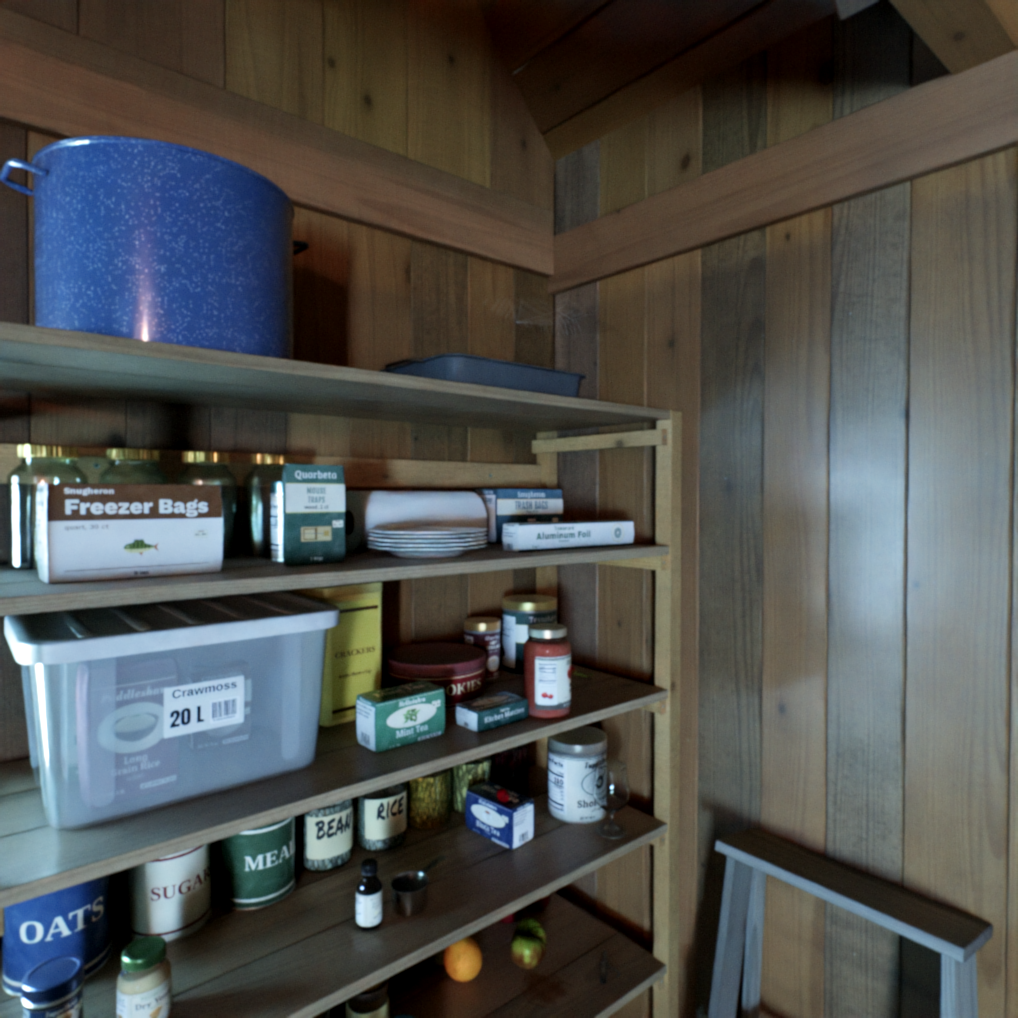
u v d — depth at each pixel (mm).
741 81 1345
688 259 1443
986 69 1011
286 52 1292
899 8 900
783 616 1290
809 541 1250
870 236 1163
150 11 1141
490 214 1584
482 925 1101
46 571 792
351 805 1405
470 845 1326
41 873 725
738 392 1357
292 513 995
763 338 1317
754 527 1333
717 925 1407
